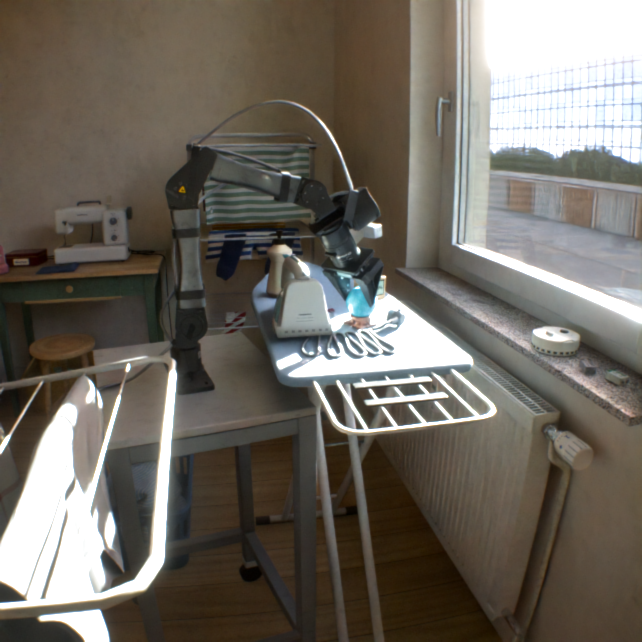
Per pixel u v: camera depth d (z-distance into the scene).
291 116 2.984
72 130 2.756
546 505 1.193
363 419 2.715
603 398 0.945
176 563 1.637
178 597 1.524
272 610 1.492
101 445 0.765
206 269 3.119
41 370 2.951
